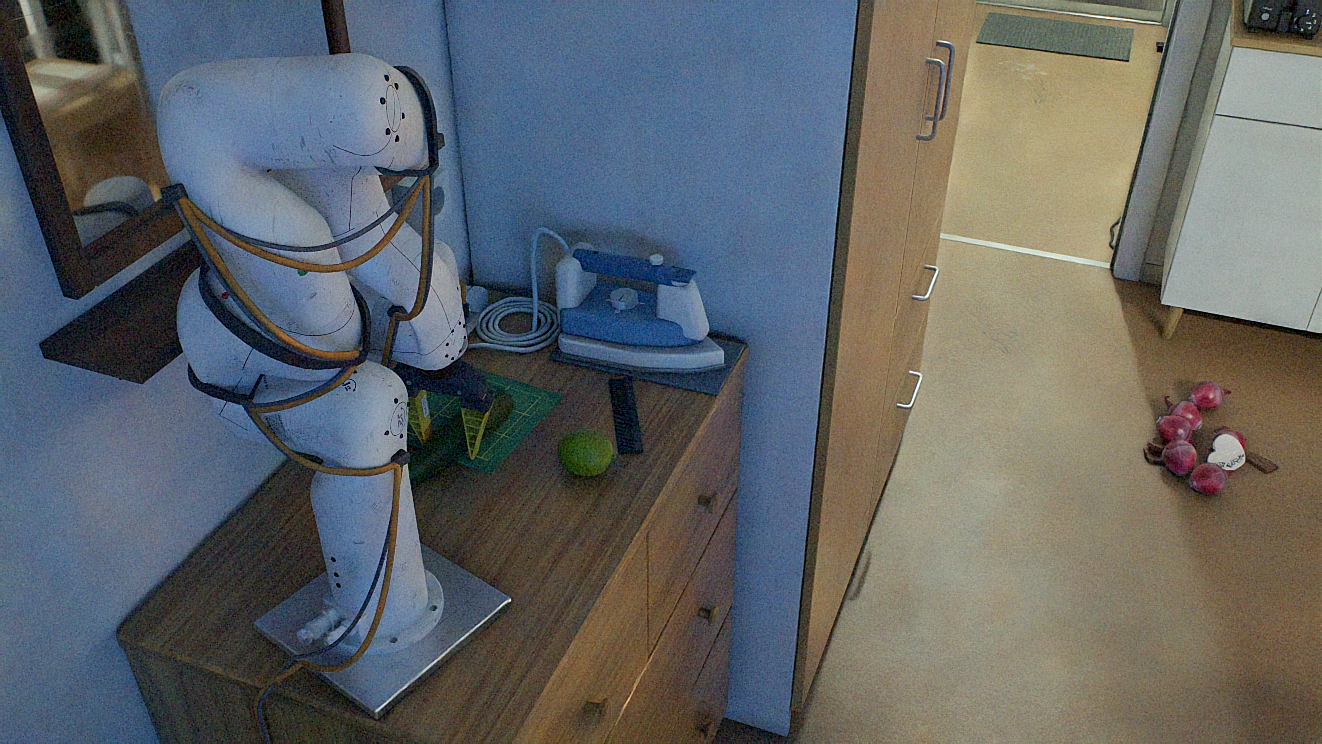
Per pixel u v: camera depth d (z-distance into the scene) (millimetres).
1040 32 5156
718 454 1682
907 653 2340
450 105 1698
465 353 1681
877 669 2308
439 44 1636
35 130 1020
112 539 1243
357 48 1462
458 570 1314
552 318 1748
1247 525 2641
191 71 903
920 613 2426
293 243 923
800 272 1631
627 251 1718
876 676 2294
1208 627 2397
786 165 1550
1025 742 2171
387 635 1224
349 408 1063
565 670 1237
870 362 2014
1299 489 2740
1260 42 2703
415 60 1589
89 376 1165
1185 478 2770
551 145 1667
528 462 1488
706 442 1605
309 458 1493
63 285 1099
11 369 1075
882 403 2292
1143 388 3057
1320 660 2329
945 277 3502
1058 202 3889
